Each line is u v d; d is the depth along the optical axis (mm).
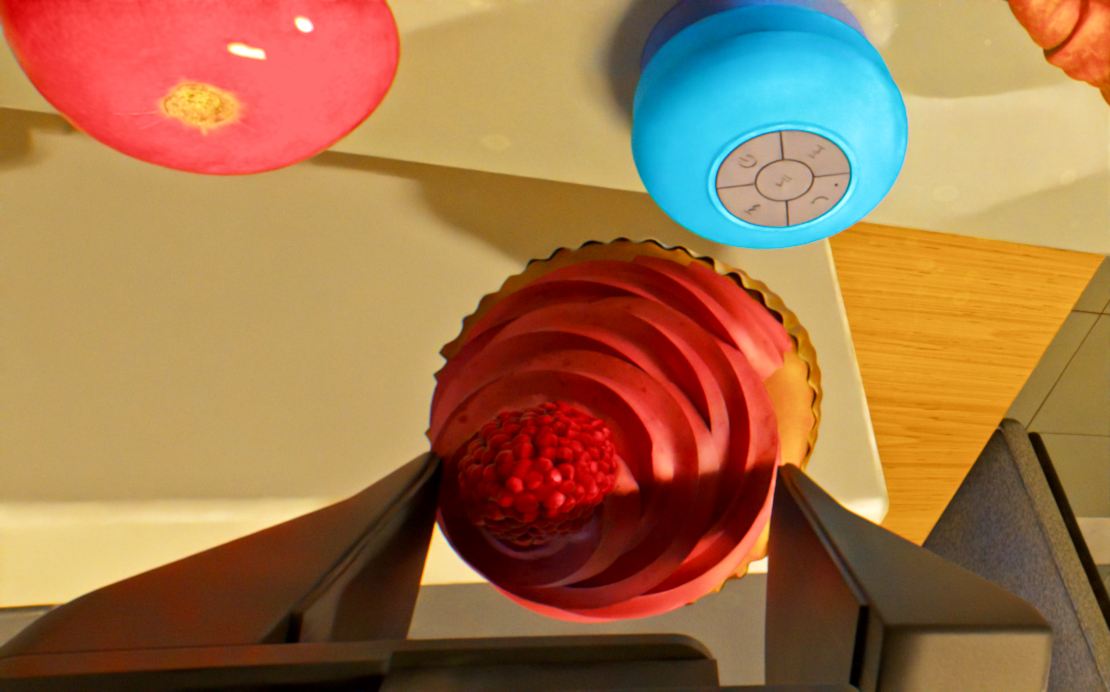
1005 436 1357
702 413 214
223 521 452
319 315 515
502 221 587
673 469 206
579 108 442
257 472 462
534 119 441
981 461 1383
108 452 448
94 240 501
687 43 402
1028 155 519
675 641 139
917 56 468
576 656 136
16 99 391
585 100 441
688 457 206
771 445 220
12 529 428
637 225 621
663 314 218
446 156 441
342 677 128
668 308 218
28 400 451
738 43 395
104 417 456
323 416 486
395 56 368
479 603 559
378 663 128
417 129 431
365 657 129
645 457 204
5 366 456
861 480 570
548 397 202
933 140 498
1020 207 538
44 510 430
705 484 212
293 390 489
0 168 507
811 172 417
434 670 131
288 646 130
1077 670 1213
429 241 562
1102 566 2658
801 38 401
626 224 619
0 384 451
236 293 508
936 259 781
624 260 228
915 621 153
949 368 859
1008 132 507
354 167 574
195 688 124
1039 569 1276
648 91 401
